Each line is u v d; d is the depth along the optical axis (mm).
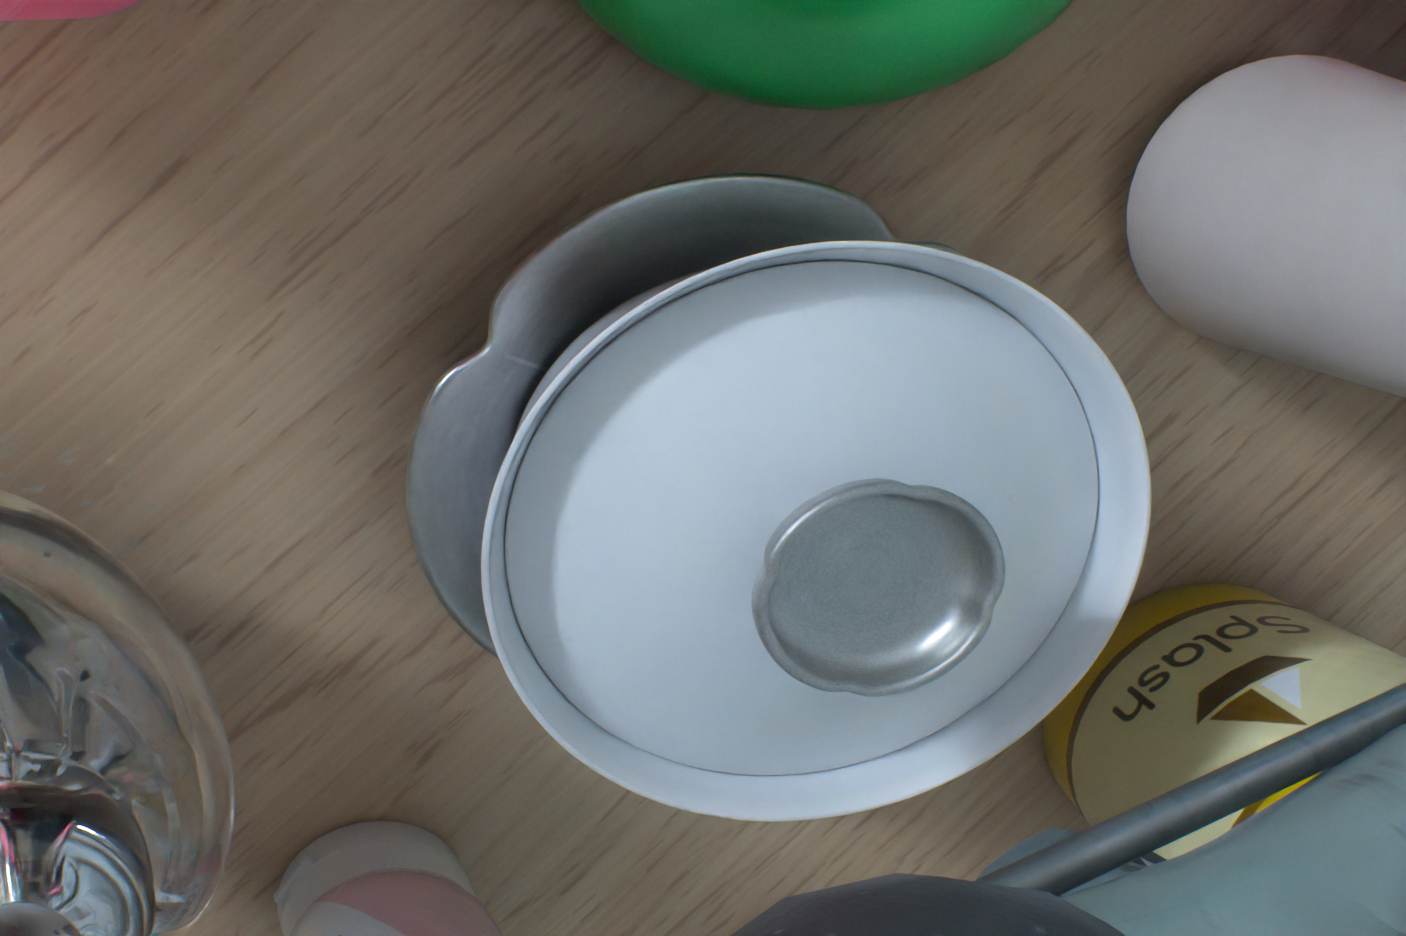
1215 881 81
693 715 335
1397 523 432
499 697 393
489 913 408
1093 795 401
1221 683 380
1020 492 333
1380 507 430
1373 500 429
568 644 328
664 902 417
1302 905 80
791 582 312
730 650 325
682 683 330
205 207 349
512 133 358
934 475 323
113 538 364
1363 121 346
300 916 373
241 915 395
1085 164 387
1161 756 378
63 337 351
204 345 357
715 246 356
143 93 341
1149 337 403
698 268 361
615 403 316
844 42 346
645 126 364
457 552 359
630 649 327
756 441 315
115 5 279
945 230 385
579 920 414
